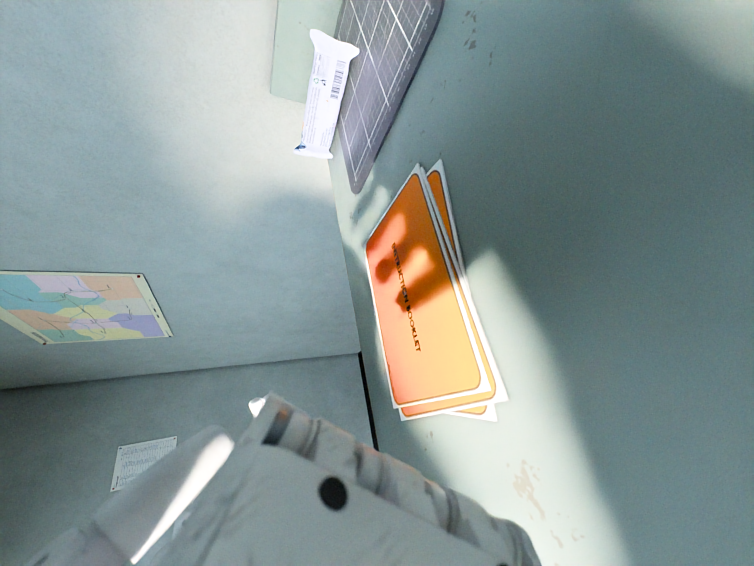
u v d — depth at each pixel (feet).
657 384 0.339
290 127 2.025
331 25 1.519
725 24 0.296
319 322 5.456
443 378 0.674
